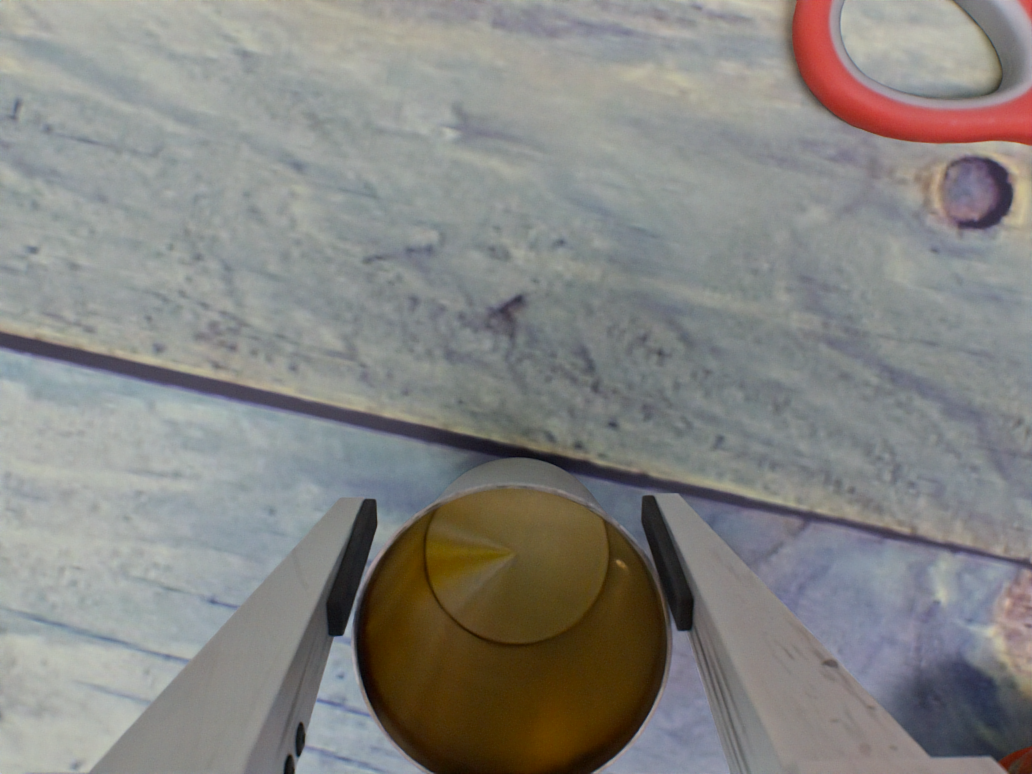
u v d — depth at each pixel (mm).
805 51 167
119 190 177
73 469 180
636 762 182
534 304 178
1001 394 178
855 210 177
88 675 182
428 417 179
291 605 105
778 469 179
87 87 176
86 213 177
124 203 177
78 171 177
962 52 175
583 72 176
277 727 87
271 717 85
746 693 87
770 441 179
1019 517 179
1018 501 179
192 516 180
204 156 177
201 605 181
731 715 93
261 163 177
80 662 181
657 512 135
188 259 178
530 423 179
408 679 132
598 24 175
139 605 181
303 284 178
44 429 179
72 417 179
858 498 179
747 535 180
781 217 177
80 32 176
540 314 178
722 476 179
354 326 178
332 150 177
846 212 177
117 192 177
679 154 176
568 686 144
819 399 178
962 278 177
